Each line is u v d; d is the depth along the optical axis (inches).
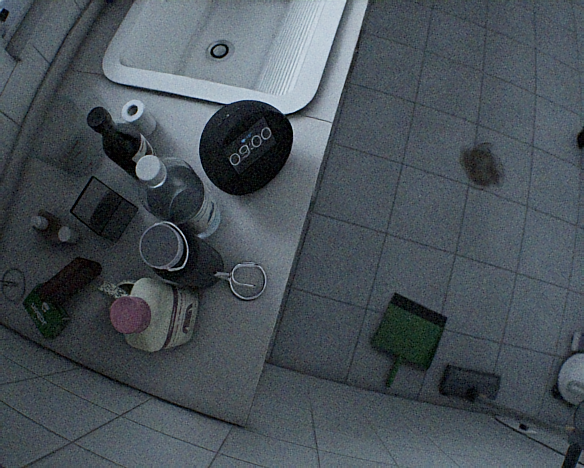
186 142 29.85
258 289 28.15
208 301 27.99
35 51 26.51
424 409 53.47
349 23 31.70
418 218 65.27
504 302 63.09
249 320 27.81
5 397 15.97
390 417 43.24
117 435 18.13
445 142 67.47
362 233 64.83
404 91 68.97
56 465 12.56
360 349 61.94
